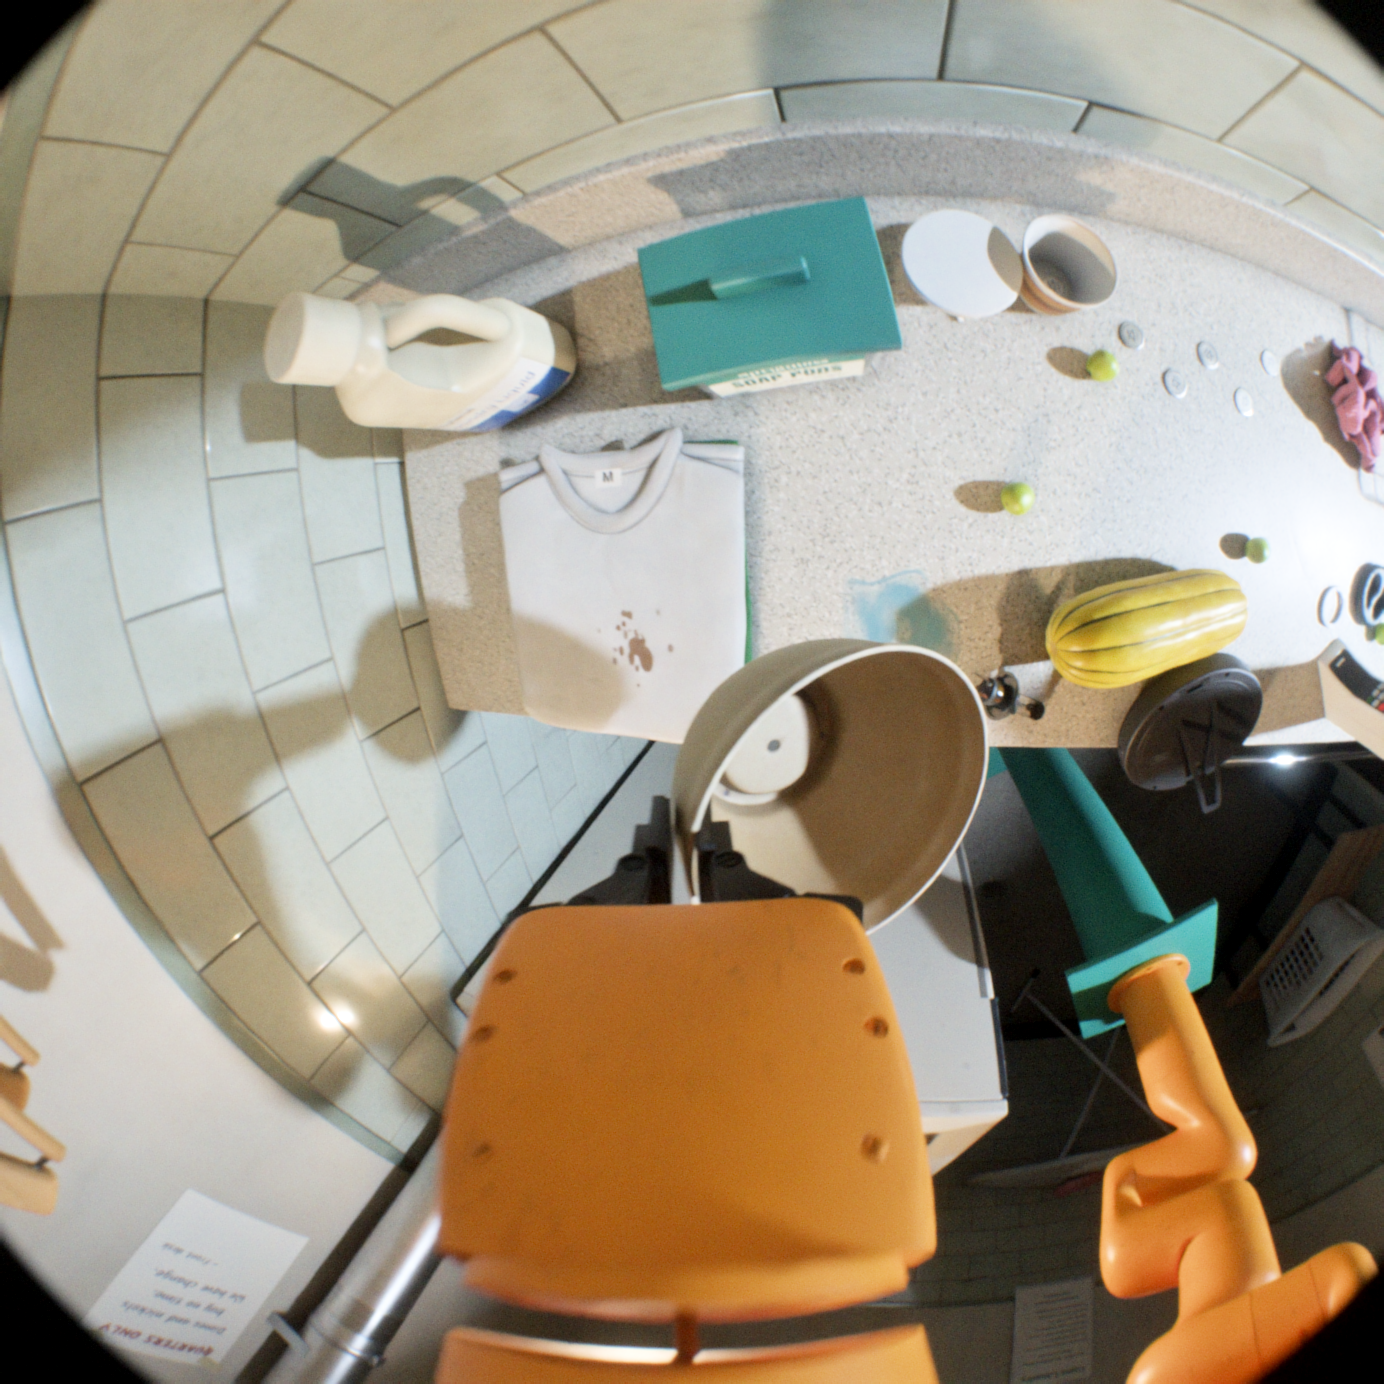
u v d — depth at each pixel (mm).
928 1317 507
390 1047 419
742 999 86
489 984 91
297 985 323
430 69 96
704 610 383
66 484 132
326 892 387
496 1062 69
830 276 226
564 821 876
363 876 439
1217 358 201
